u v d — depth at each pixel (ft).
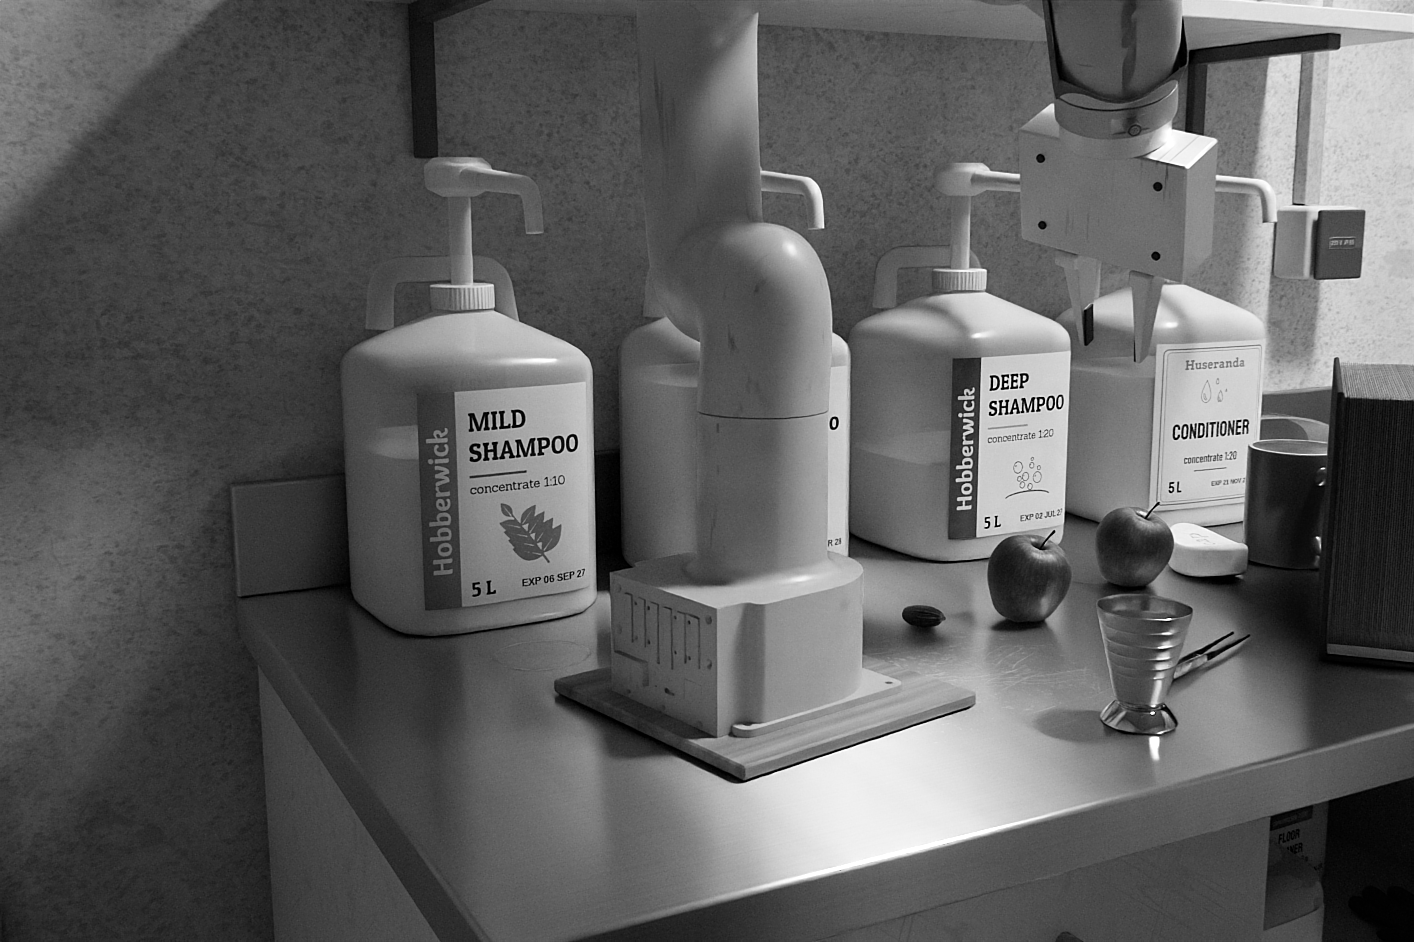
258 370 3.751
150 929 3.840
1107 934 2.642
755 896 2.161
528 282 4.054
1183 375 4.376
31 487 3.544
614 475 4.195
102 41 3.468
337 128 3.751
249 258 3.699
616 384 4.226
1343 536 3.172
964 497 4.053
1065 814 2.432
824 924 2.229
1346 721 2.843
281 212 3.718
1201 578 3.918
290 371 3.789
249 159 3.662
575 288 4.121
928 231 4.651
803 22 4.211
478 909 2.100
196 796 3.843
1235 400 4.472
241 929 3.954
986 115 4.687
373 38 3.758
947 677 3.113
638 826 2.377
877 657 3.251
